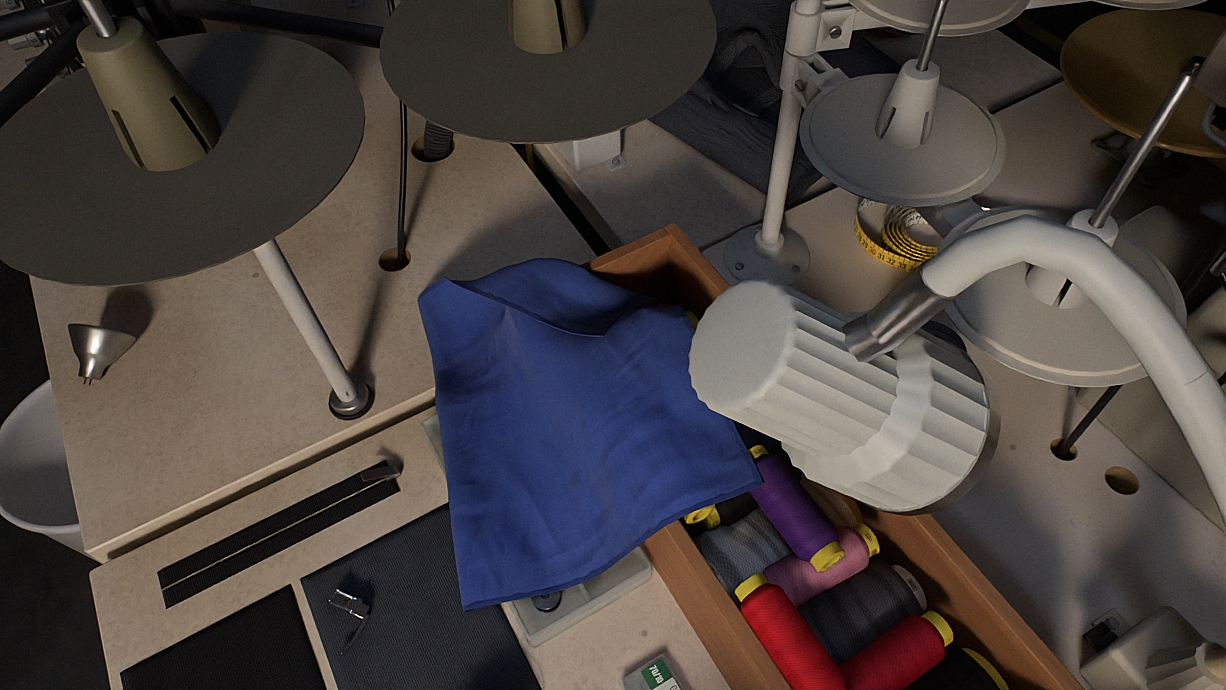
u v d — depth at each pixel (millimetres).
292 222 284
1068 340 416
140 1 385
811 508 510
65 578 1419
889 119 500
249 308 769
